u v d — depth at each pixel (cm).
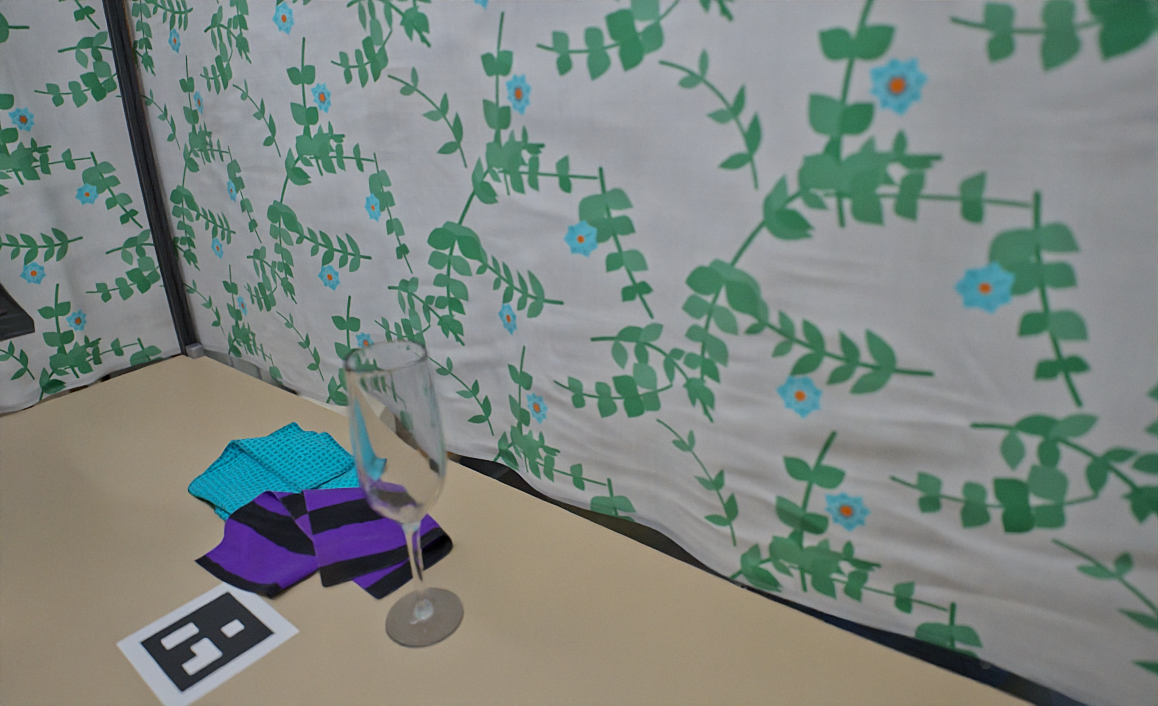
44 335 89.2
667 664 45.9
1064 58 31.9
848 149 38.6
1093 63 31.3
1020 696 79.9
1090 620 39.0
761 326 45.3
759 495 49.4
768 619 49.2
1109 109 31.4
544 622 49.9
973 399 39.6
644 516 59.5
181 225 97.2
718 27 41.6
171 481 69.8
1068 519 38.2
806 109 39.4
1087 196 33.1
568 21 47.5
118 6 85.6
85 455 75.3
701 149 44.8
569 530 59.6
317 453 69.4
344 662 47.1
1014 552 40.8
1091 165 32.6
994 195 35.7
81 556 58.3
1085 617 39.1
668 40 44.5
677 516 56.5
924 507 43.3
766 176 42.1
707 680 44.5
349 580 55.0
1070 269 34.6
